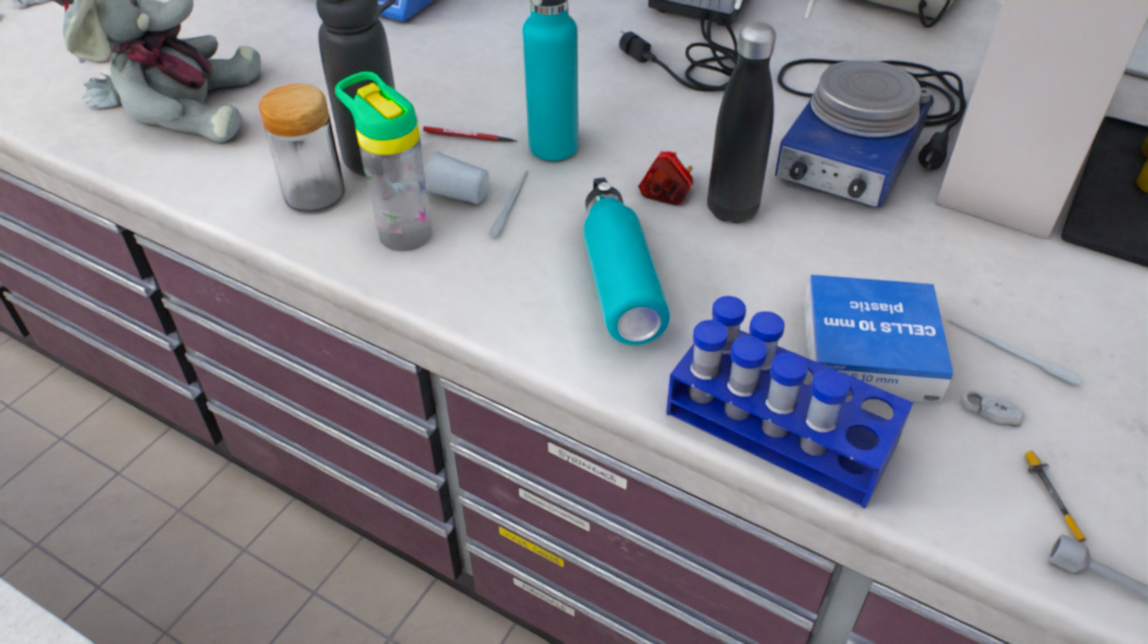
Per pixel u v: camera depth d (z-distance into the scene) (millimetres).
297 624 1800
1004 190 1201
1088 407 1014
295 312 1288
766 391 944
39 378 2247
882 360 995
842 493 932
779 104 1442
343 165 1329
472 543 1486
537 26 1200
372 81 1201
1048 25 1053
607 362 1061
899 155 1234
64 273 1656
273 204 1266
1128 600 853
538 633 1771
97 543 1926
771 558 1070
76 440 2114
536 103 1270
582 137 1379
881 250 1198
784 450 939
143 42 1333
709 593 1189
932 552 890
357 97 1085
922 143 1367
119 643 1773
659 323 1033
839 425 913
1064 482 944
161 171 1319
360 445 1448
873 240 1212
